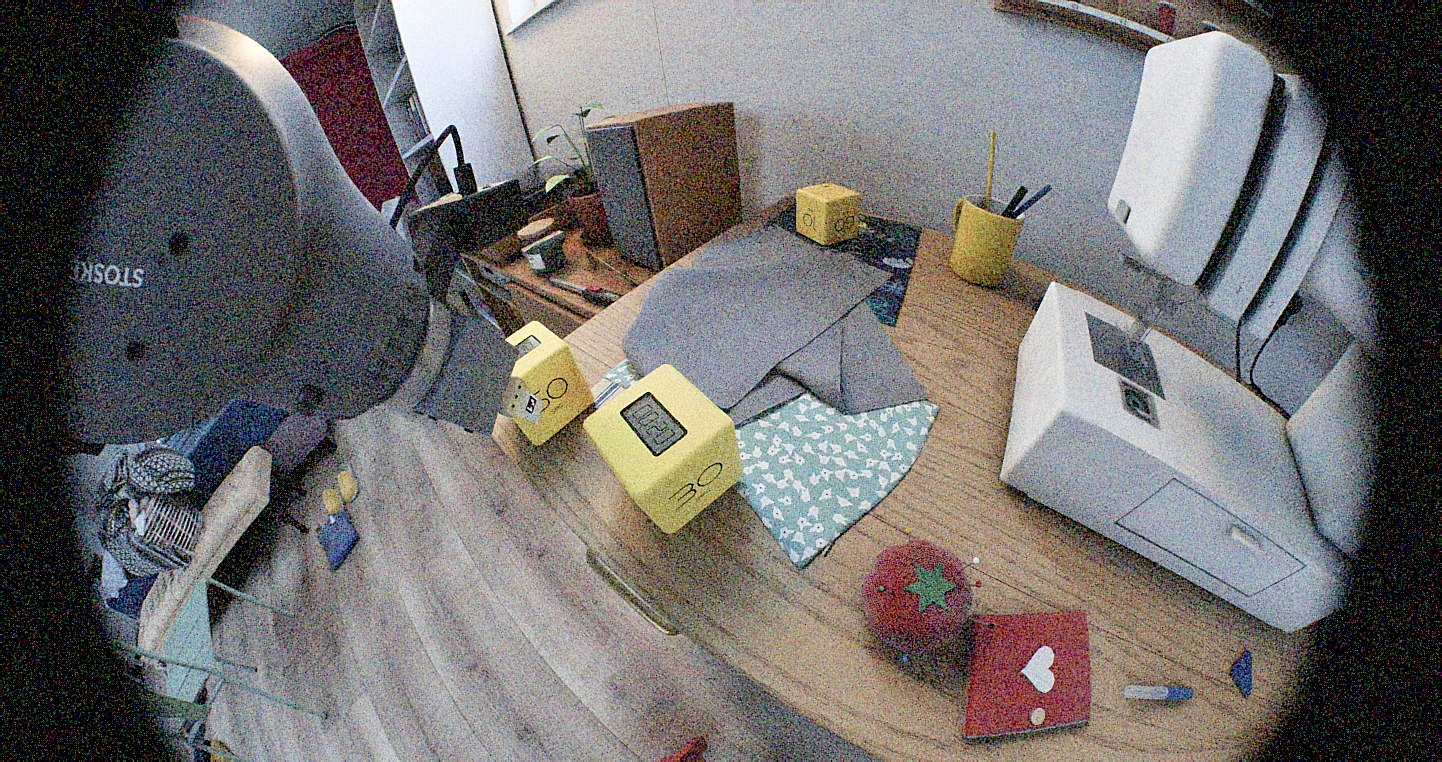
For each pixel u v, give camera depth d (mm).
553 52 703
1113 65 180
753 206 727
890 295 367
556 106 849
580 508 234
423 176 1248
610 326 377
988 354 295
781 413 274
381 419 1401
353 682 570
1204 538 92
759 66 499
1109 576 141
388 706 550
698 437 184
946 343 311
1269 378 164
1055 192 347
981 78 317
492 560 916
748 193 711
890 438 247
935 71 350
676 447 182
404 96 959
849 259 403
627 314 390
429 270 156
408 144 1140
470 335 166
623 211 577
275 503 795
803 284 381
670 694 663
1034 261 431
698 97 610
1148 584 124
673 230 571
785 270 392
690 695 659
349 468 1166
